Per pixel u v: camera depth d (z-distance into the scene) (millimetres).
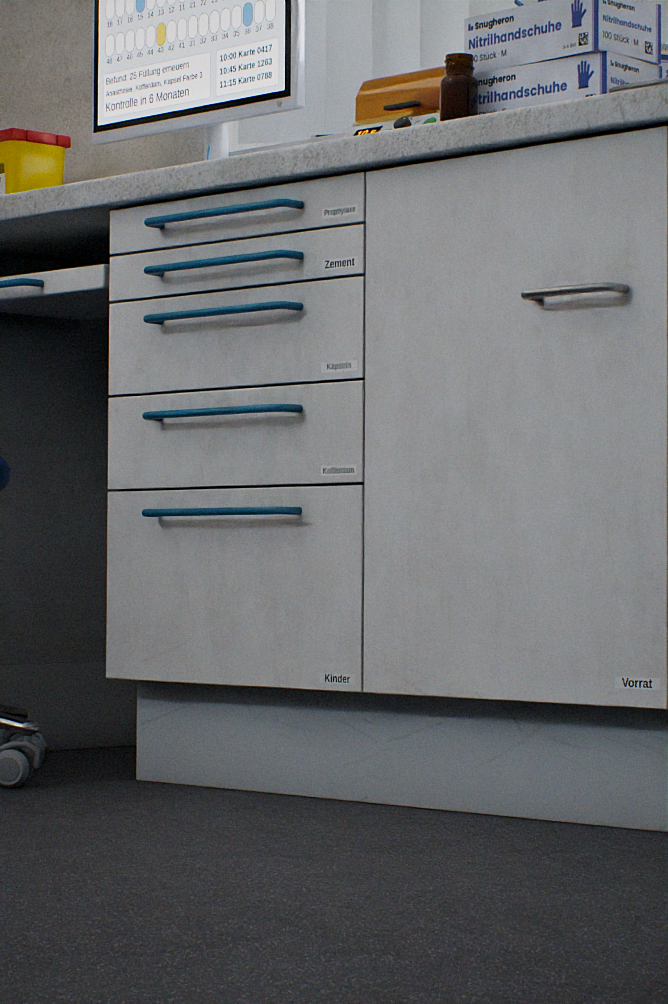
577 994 1716
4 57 4435
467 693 2914
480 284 2917
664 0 3483
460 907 2153
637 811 2806
